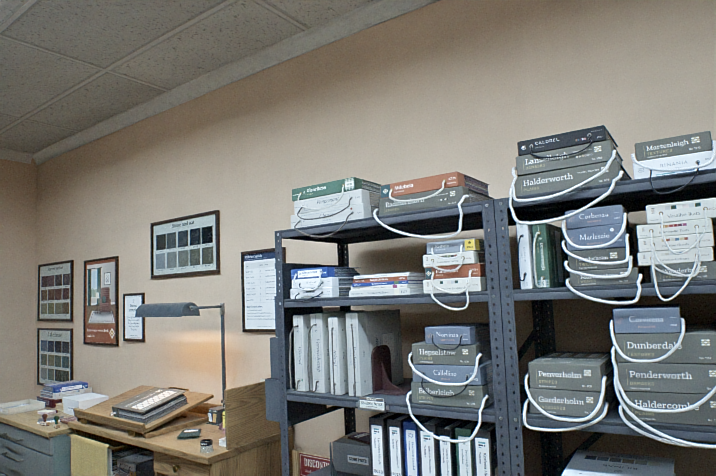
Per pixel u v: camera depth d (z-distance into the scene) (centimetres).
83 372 390.1
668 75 174.3
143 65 295.9
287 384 203.7
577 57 192.8
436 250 165.6
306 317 200.2
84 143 408.5
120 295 364.9
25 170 451.9
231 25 257.5
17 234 441.5
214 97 316.9
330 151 260.2
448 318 217.3
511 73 207.7
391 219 173.9
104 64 291.3
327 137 261.9
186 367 316.4
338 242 239.4
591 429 133.6
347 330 186.0
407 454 169.4
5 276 430.1
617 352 133.1
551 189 146.4
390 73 242.1
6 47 263.1
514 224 194.7
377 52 247.2
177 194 332.4
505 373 148.2
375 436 175.6
